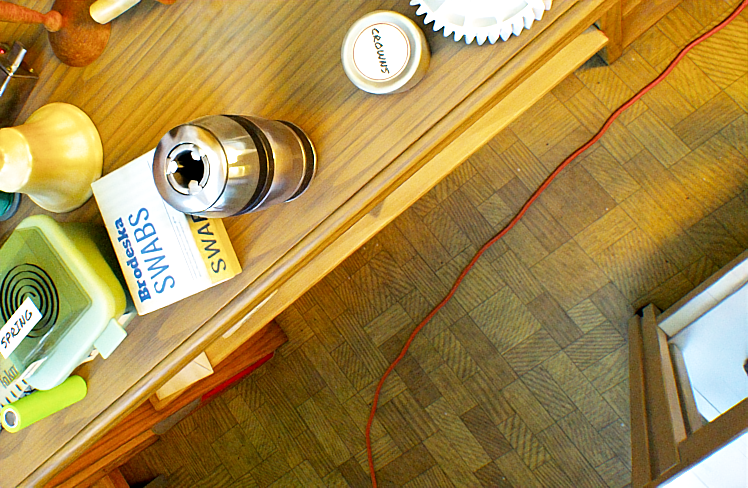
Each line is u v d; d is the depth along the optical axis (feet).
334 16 1.403
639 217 3.146
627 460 3.195
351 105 1.392
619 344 3.197
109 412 1.691
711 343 2.615
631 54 3.142
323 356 3.854
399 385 3.666
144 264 1.461
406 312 3.638
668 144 3.087
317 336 3.867
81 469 2.439
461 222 3.499
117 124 1.654
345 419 3.807
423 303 3.597
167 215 1.431
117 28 1.646
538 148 3.328
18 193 1.789
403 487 3.672
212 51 1.532
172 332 1.601
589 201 3.236
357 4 1.381
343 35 1.396
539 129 3.324
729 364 2.591
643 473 1.668
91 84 1.686
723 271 2.660
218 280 1.414
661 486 1.552
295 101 1.447
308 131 1.436
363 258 3.735
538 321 3.350
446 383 3.555
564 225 3.287
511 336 3.407
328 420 3.852
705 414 2.661
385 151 1.364
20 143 1.554
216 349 2.713
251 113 1.493
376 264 3.703
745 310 2.565
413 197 2.350
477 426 3.492
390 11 1.263
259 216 1.492
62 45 1.675
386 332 3.689
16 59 1.720
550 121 3.301
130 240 1.475
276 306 2.592
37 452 1.799
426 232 3.579
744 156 2.964
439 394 3.573
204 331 1.563
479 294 3.470
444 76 1.309
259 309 2.624
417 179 2.342
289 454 3.965
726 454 1.494
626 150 3.162
